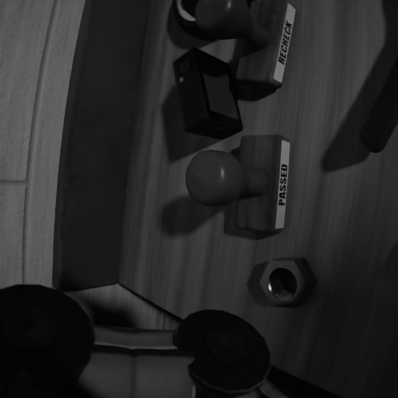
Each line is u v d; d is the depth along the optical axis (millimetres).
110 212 339
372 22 177
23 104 282
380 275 178
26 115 286
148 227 322
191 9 270
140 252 331
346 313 191
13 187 289
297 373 212
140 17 322
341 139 196
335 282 197
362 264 186
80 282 325
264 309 233
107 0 290
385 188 177
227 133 248
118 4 300
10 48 260
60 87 305
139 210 332
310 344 207
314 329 206
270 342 228
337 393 191
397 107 152
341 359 191
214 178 173
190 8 269
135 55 327
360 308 185
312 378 204
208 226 270
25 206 300
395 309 170
